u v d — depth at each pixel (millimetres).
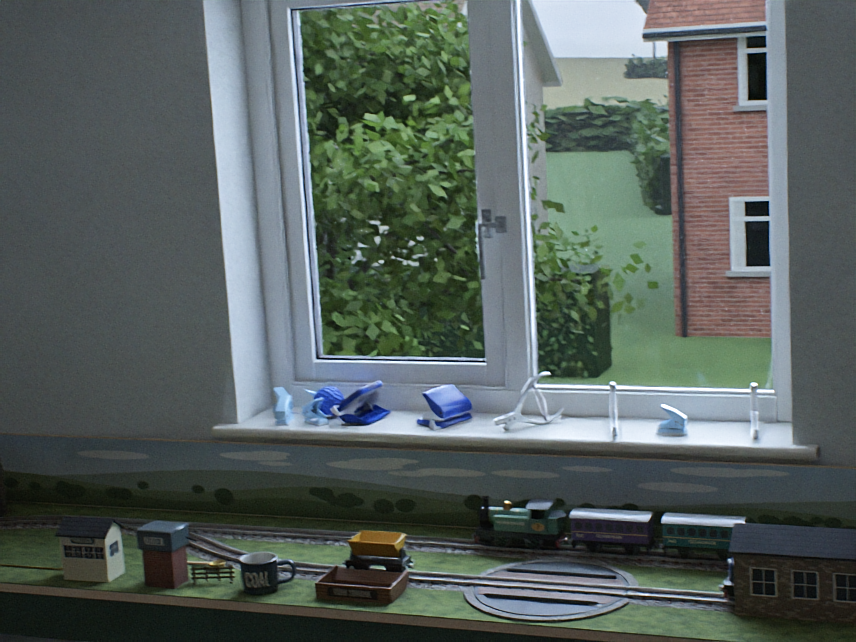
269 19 3337
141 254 3349
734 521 2812
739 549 2572
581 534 2909
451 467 3144
